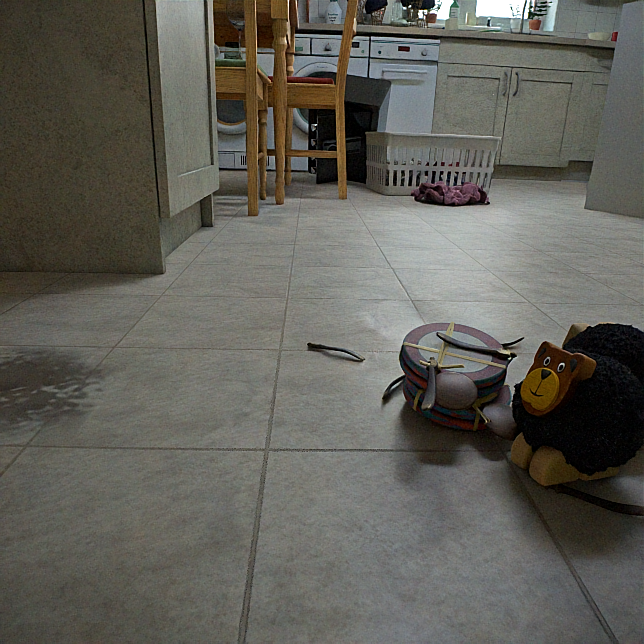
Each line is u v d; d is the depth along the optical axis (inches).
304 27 116.66
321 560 11.75
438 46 119.20
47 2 28.25
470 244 48.05
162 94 30.60
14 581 10.77
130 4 28.50
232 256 40.20
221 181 100.41
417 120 125.49
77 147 31.31
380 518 13.14
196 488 14.00
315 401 18.84
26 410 17.47
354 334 25.31
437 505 13.67
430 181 85.49
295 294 31.25
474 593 10.97
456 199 75.11
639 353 16.10
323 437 16.62
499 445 16.47
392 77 121.59
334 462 15.36
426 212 67.71
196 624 10.05
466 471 15.12
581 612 10.53
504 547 12.27
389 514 13.29
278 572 11.38
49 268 34.12
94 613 10.16
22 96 30.06
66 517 12.71
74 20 28.67
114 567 11.30
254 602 10.60
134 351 22.50
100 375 20.19
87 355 21.93
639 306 31.33
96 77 29.86
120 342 23.39
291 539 12.34
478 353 18.29
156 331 24.82
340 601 10.70
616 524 13.08
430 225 57.69
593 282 36.45
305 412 18.08
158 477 14.38
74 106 30.41
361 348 23.68
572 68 123.16
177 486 14.05
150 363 21.40
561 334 26.24
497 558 11.94
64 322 25.54
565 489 14.14
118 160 31.70
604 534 12.73
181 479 14.34
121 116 30.74
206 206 51.41
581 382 13.47
